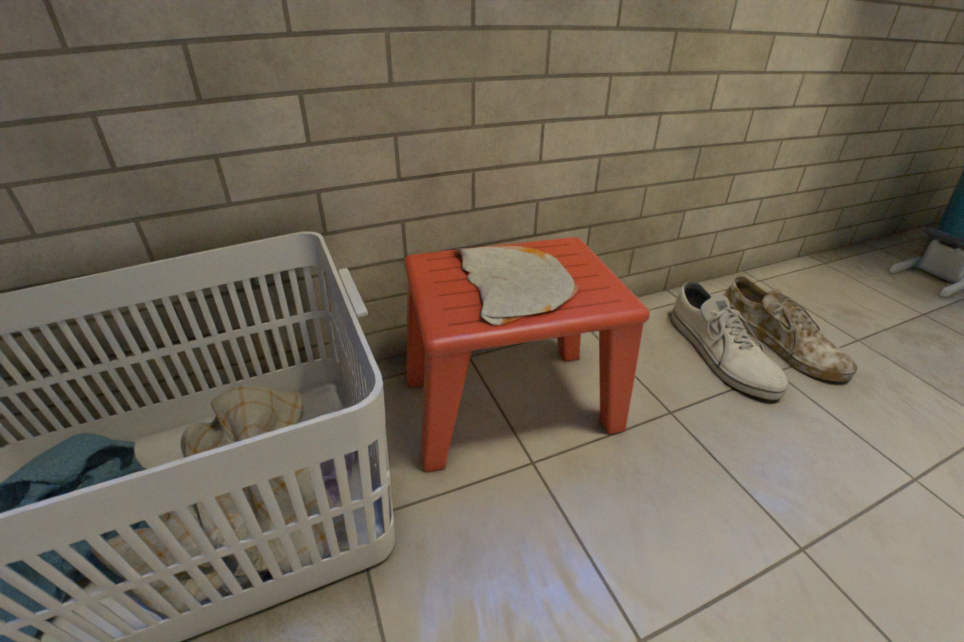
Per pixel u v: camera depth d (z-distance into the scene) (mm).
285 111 553
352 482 607
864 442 660
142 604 473
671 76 727
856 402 729
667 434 682
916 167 1152
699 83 754
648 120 757
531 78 646
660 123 770
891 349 844
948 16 890
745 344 765
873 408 717
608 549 537
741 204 960
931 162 1168
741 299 874
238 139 550
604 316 539
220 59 498
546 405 733
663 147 800
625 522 566
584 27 632
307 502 520
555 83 663
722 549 533
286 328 678
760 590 492
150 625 406
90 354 619
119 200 534
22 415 626
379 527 554
